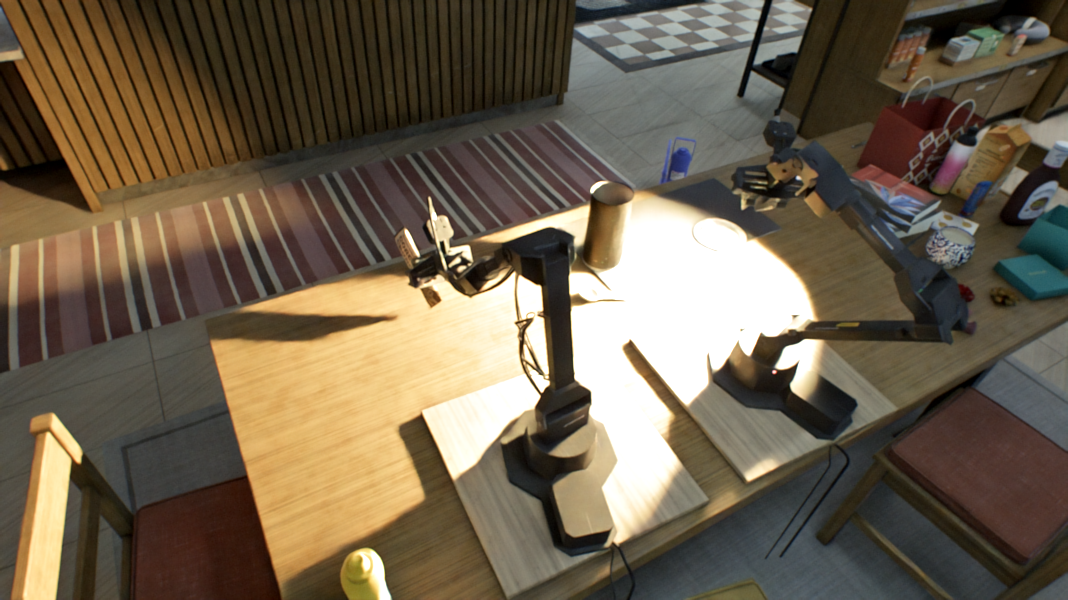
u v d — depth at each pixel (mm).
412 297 1497
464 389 1306
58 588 1718
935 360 1420
